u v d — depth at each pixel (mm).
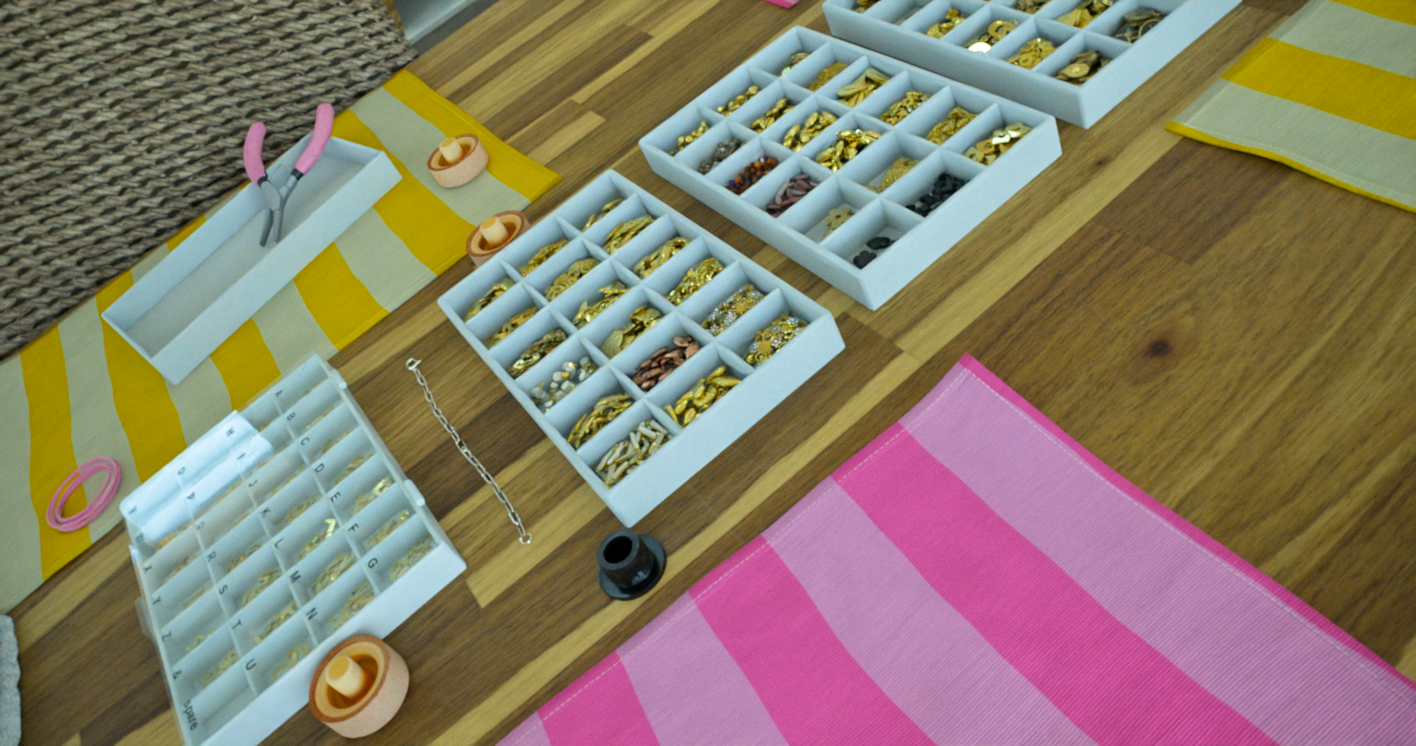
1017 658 337
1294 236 411
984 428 403
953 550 374
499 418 527
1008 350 430
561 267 572
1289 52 482
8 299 840
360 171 729
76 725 492
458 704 414
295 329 665
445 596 458
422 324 613
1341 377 361
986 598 356
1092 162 486
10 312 842
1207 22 516
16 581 595
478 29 895
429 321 612
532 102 756
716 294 504
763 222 520
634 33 769
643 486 437
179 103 861
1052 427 390
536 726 390
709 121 617
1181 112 482
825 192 521
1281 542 330
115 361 739
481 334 563
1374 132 428
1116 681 320
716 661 381
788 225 518
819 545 398
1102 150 489
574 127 705
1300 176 431
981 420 406
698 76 687
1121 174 473
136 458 635
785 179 548
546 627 424
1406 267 380
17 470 687
